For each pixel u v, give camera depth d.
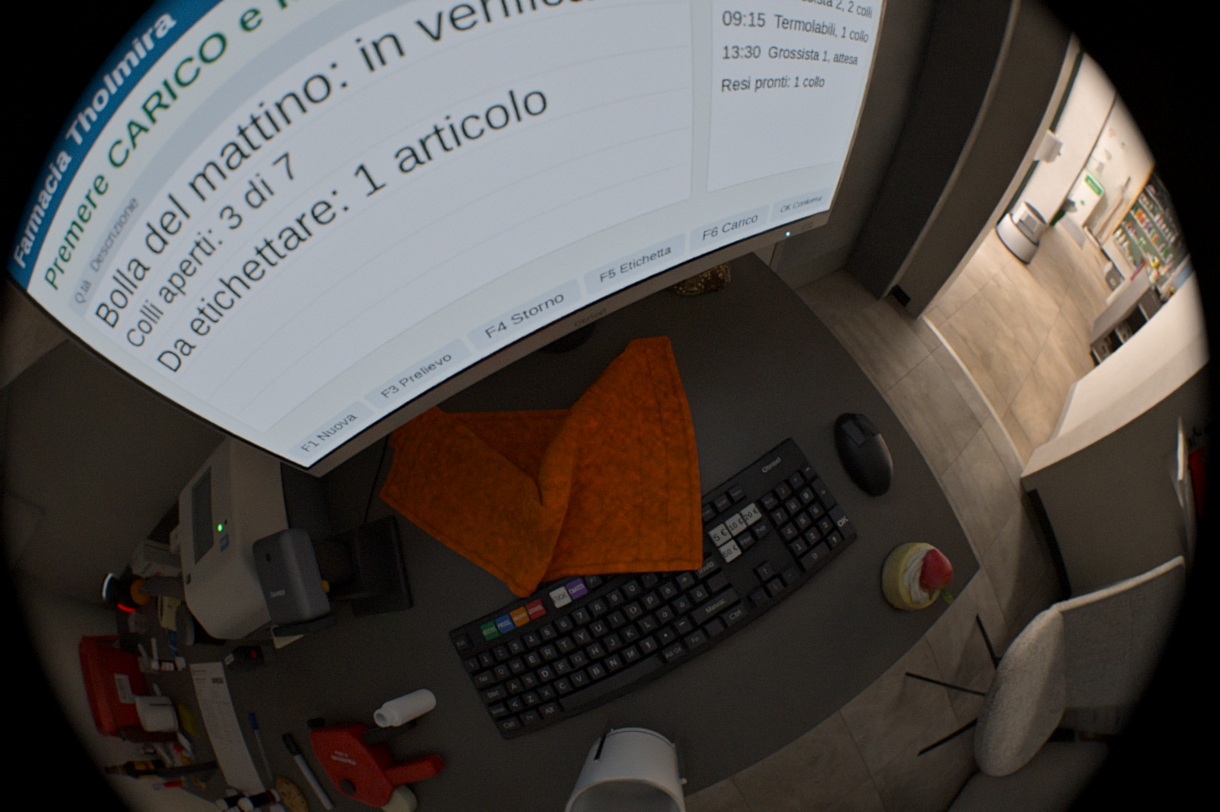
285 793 0.232
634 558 0.337
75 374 0.131
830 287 1.527
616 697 0.299
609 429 0.410
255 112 0.062
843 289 1.515
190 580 0.234
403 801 0.239
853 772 0.721
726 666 0.309
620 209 0.198
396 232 0.145
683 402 0.424
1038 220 1.107
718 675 0.307
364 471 0.452
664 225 0.223
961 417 1.176
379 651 0.352
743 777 0.818
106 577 0.309
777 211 0.254
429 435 0.436
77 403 0.148
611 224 0.205
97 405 0.186
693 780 0.258
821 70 0.138
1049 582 0.745
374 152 0.108
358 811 0.245
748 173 0.207
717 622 0.308
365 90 0.083
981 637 0.794
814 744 0.821
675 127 0.159
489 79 0.104
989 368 1.228
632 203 0.197
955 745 0.612
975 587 0.892
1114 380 0.552
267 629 0.303
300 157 0.090
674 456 0.400
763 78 0.141
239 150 0.069
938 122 0.638
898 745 0.718
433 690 0.329
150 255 0.066
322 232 0.123
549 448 0.379
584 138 0.148
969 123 0.523
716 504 0.353
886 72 0.553
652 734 0.263
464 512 0.406
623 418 0.418
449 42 0.083
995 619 0.801
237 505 0.270
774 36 0.114
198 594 0.228
